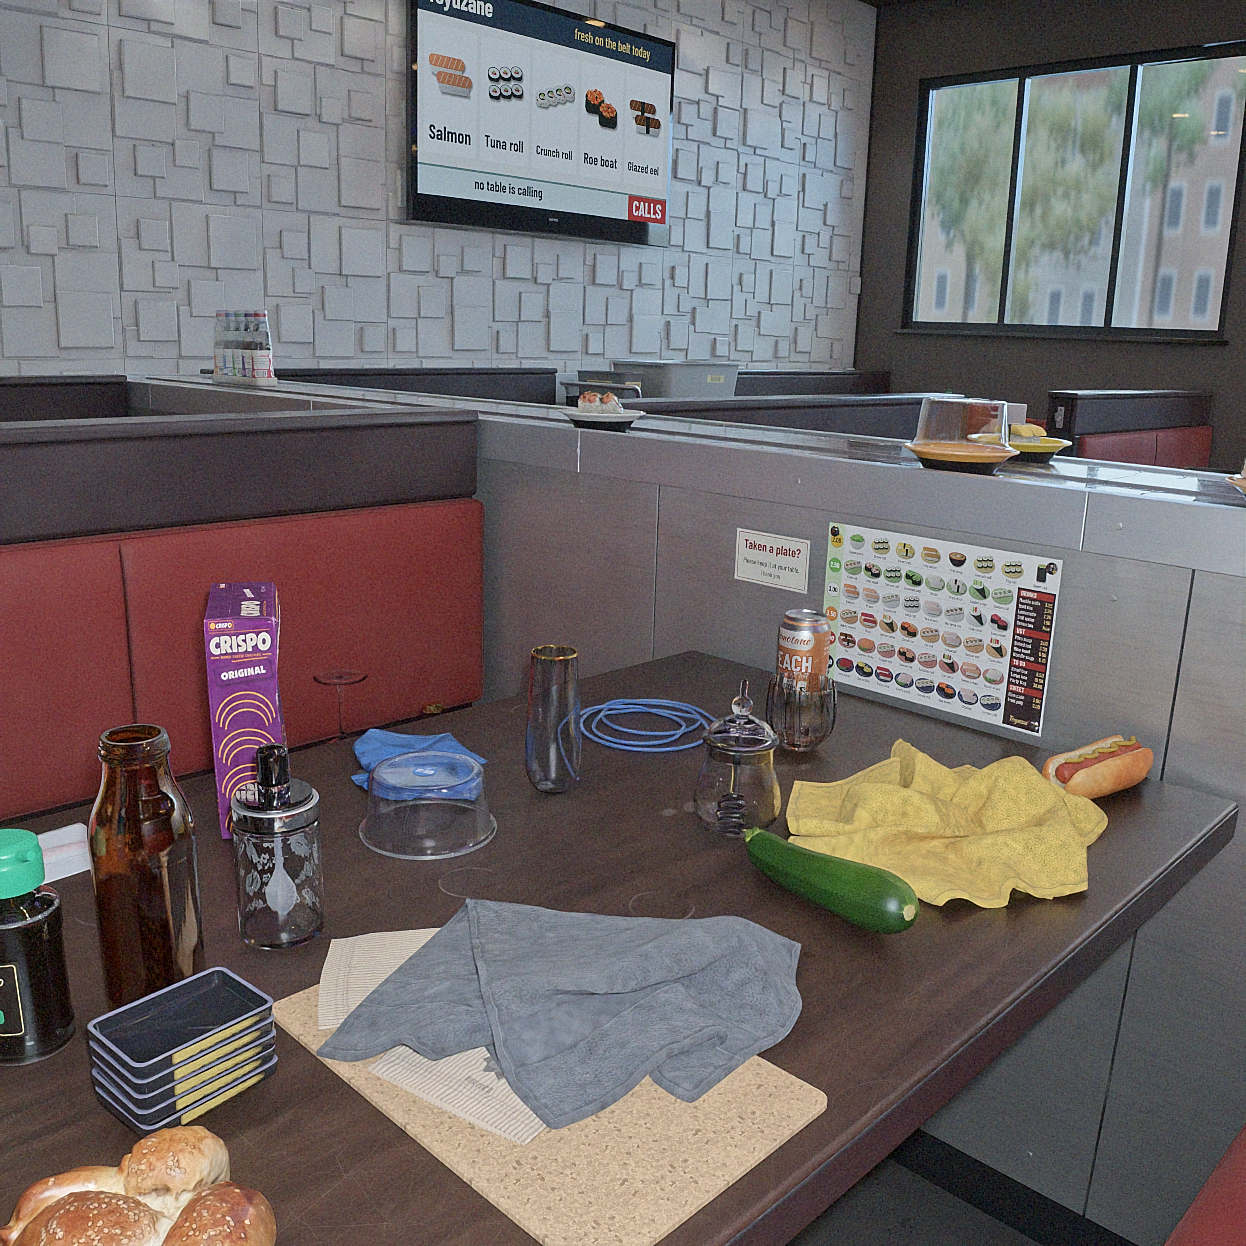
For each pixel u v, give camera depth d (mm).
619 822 1117
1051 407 4106
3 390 2878
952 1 5651
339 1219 599
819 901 937
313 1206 607
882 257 6175
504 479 2029
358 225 4042
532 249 4626
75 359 3438
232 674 1009
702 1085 708
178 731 1691
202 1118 672
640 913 941
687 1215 607
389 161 4074
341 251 3995
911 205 6020
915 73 5860
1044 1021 1431
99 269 3426
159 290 3573
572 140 4514
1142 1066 1344
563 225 4570
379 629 1917
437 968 824
